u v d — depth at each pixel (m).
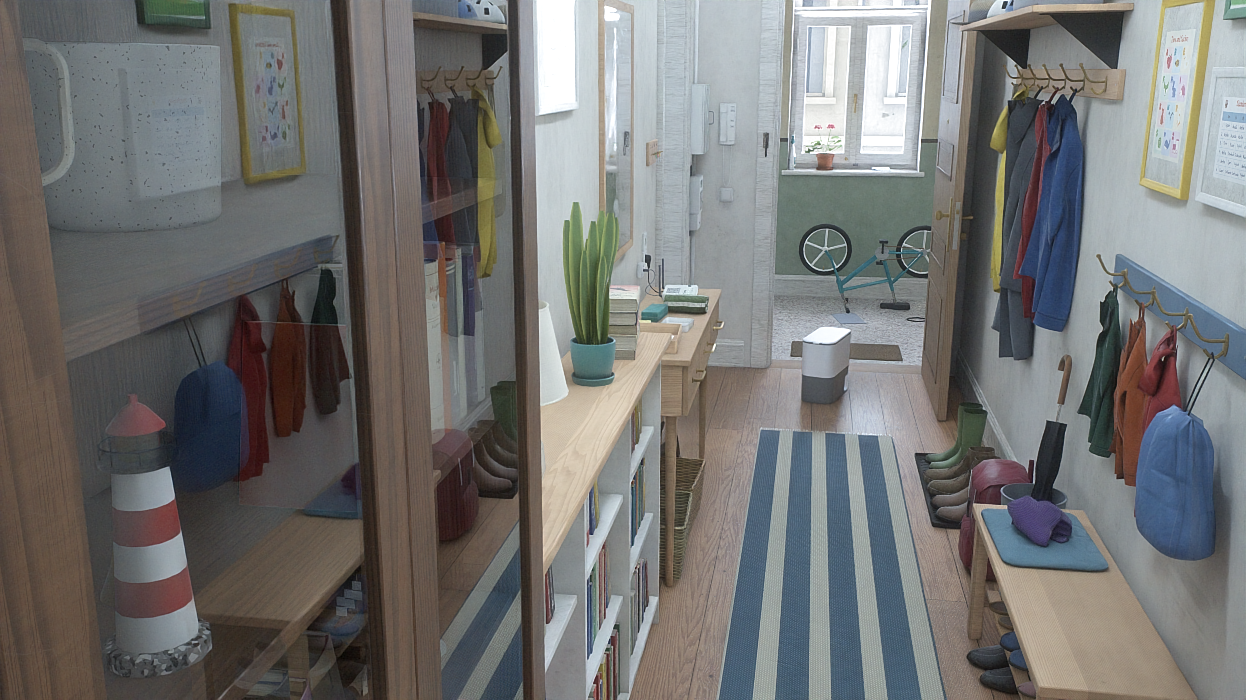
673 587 3.967
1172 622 2.736
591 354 2.869
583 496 2.173
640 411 3.447
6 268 0.475
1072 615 2.840
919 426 5.752
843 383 6.297
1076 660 2.626
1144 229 3.093
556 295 3.200
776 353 7.225
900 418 5.883
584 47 3.439
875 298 8.933
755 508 4.662
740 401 6.182
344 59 0.815
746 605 3.823
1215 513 2.483
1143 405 2.953
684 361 3.721
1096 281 3.576
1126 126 3.320
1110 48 3.451
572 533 2.374
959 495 4.632
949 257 5.613
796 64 8.841
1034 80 4.641
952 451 5.162
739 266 6.762
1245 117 2.375
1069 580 3.032
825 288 8.987
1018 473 3.992
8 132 0.473
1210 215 2.593
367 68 0.842
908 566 4.124
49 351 0.504
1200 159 2.617
